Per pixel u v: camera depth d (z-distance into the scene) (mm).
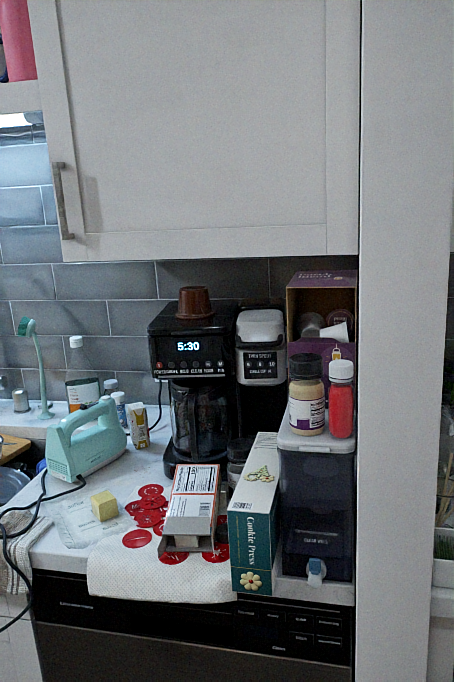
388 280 646
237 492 858
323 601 869
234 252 1066
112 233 1112
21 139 1447
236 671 976
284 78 964
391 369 675
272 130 993
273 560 843
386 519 735
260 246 1051
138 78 1020
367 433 706
